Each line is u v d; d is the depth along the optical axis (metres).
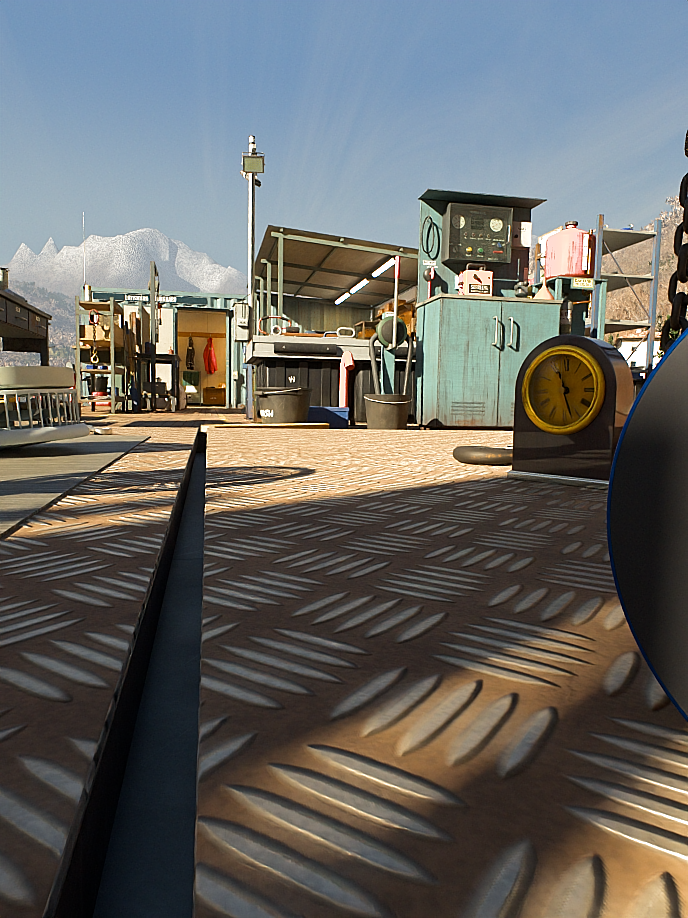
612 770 0.141
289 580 0.284
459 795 0.131
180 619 0.412
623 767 0.142
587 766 0.142
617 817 0.125
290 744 0.149
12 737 0.149
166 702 0.300
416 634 0.221
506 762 0.143
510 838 0.118
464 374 3.710
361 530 0.396
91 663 0.192
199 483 1.070
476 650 0.207
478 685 0.182
